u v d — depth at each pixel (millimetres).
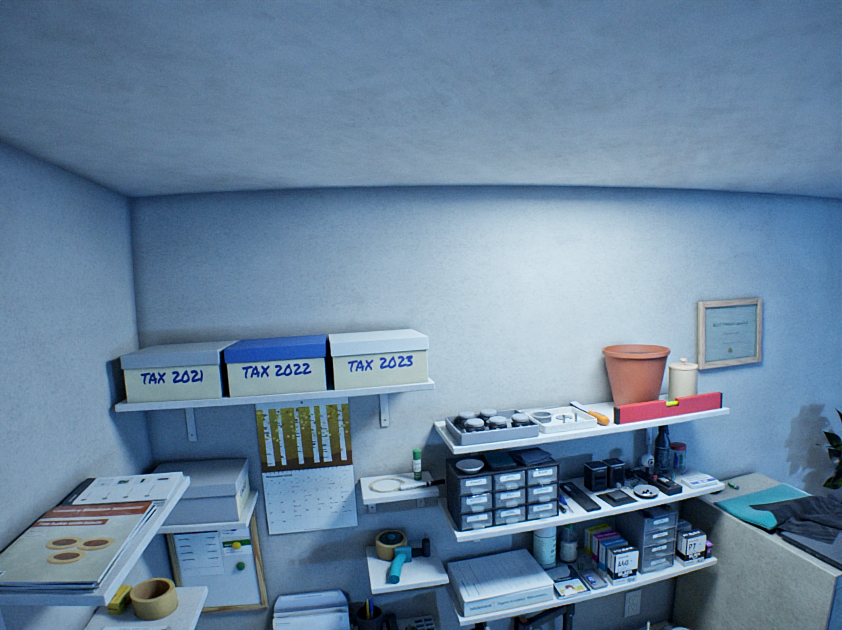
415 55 601
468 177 1390
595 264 1611
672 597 1772
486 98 766
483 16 507
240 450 1434
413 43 567
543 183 1518
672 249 1664
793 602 1189
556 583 1454
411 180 1397
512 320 1568
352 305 1471
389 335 1336
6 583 557
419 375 1279
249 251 1406
